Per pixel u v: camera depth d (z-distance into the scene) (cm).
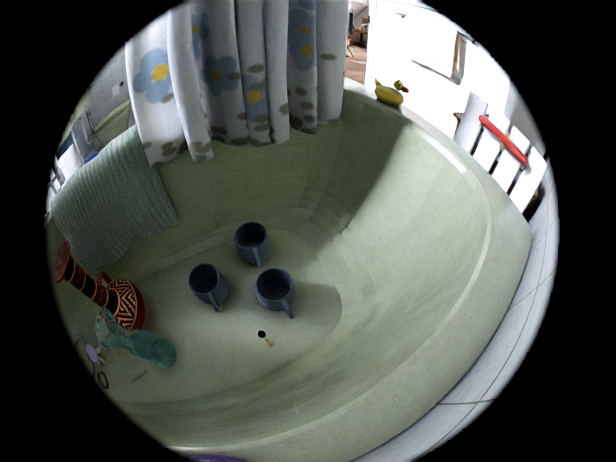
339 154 60.4
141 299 48.1
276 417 16.8
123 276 57.4
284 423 13.6
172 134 40.5
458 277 23.2
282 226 72.7
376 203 56.2
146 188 46.5
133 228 50.6
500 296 16.6
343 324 54.4
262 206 71.0
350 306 57.2
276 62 30.8
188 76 27.2
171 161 47.4
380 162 50.9
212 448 9.2
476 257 21.6
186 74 26.7
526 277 16.0
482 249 21.3
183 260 65.4
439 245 38.6
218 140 47.6
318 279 62.7
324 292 60.4
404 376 13.8
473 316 16.0
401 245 51.3
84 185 32.0
